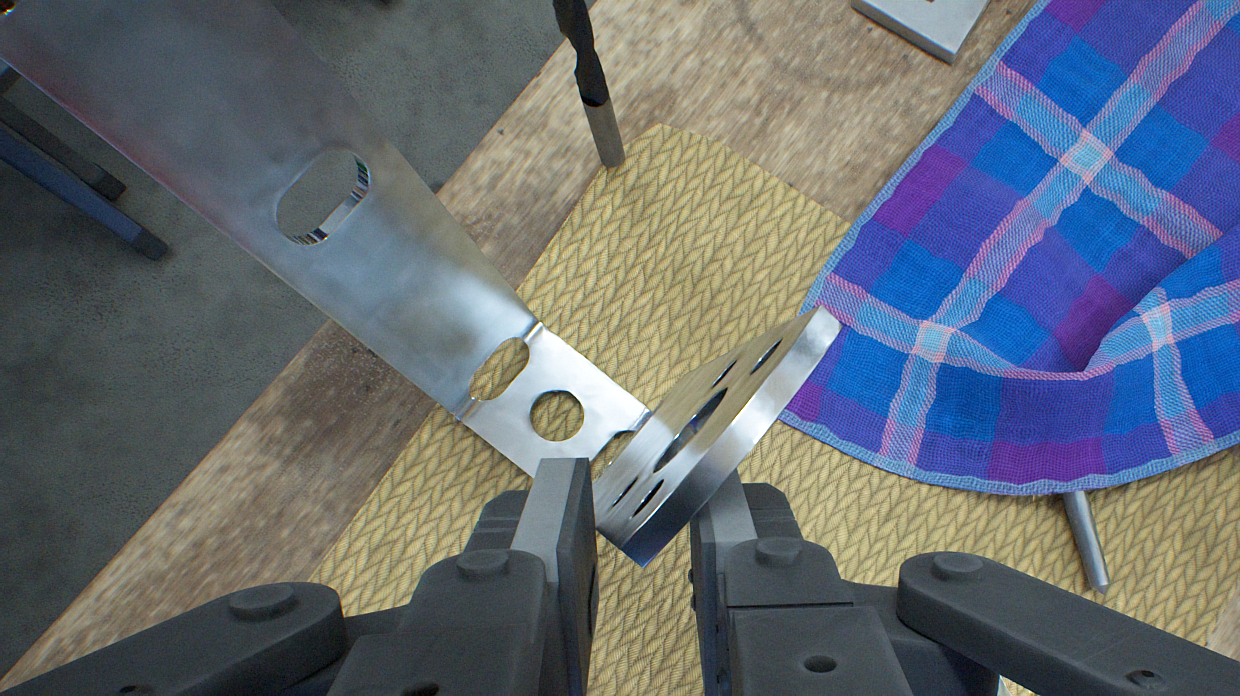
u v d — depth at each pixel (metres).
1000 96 0.302
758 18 0.307
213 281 1.110
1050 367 0.279
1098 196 0.300
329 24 1.155
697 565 0.117
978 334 0.281
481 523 0.116
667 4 0.307
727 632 0.089
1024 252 0.283
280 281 1.112
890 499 0.284
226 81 0.177
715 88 0.303
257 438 0.284
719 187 0.295
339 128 0.197
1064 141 0.300
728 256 0.292
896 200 0.294
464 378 0.271
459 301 0.251
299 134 0.192
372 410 0.286
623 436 0.283
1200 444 0.281
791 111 0.303
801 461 0.284
